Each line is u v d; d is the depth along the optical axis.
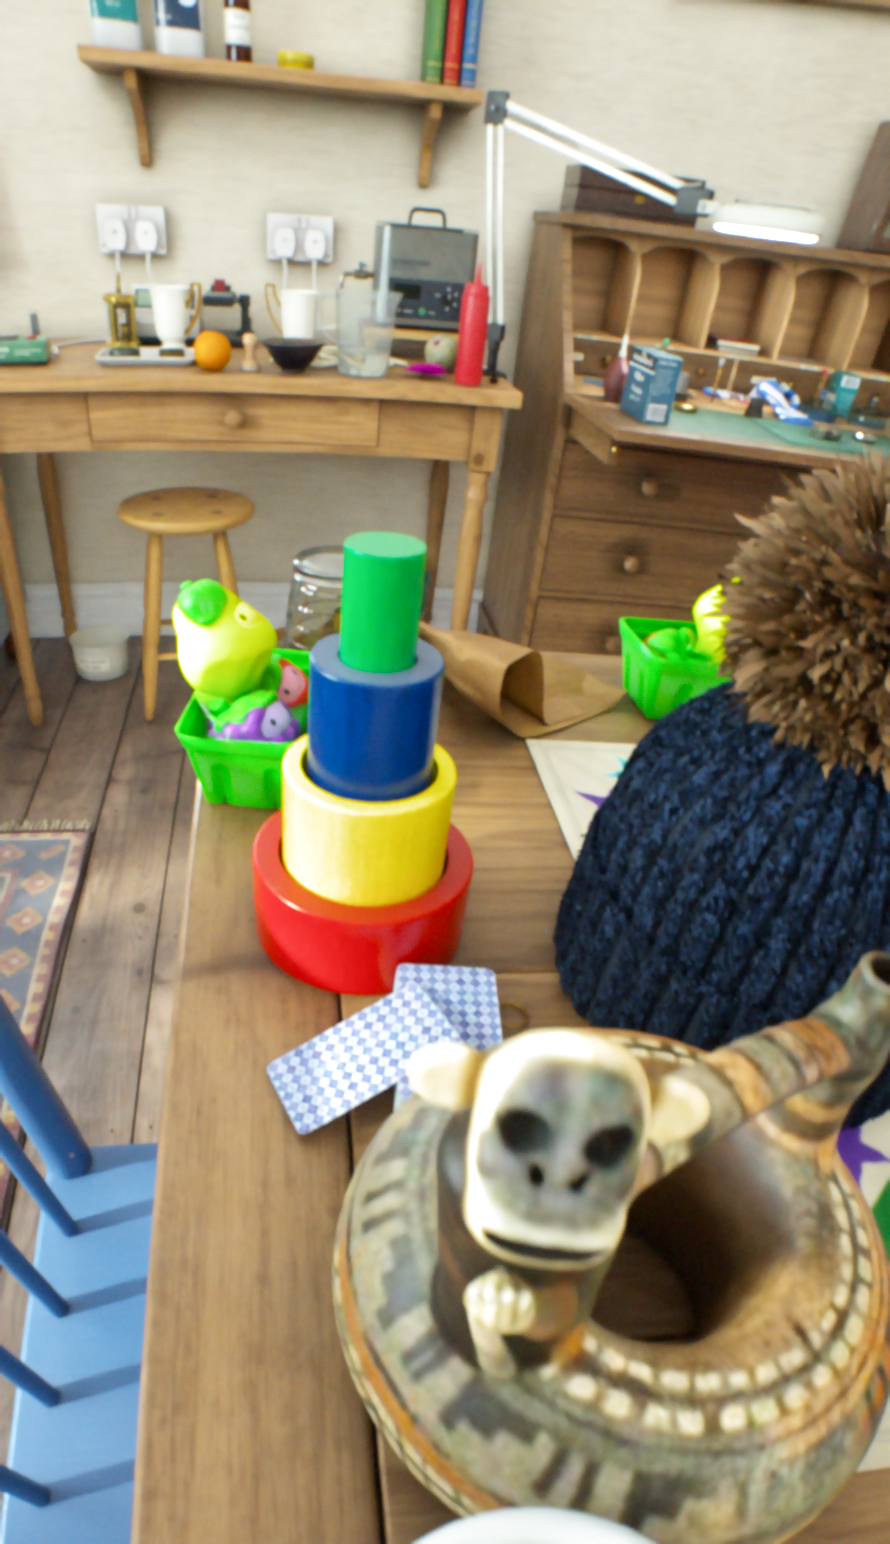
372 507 2.157
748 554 0.274
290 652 0.511
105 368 1.465
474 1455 0.197
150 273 1.685
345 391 1.472
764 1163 0.242
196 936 0.404
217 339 1.422
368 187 1.640
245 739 0.444
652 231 1.531
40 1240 0.602
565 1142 0.133
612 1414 0.190
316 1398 0.262
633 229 1.528
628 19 1.488
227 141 1.566
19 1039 0.539
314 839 0.347
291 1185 0.316
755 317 1.810
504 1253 0.139
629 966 0.338
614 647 1.963
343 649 0.311
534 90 1.546
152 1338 0.272
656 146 1.620
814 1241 0.221
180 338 1.603
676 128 1.601
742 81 1.559
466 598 1.827
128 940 1.476
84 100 1.505
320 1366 0.269
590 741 0.561
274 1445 0.251
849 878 0.275
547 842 0.476
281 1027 0.369
